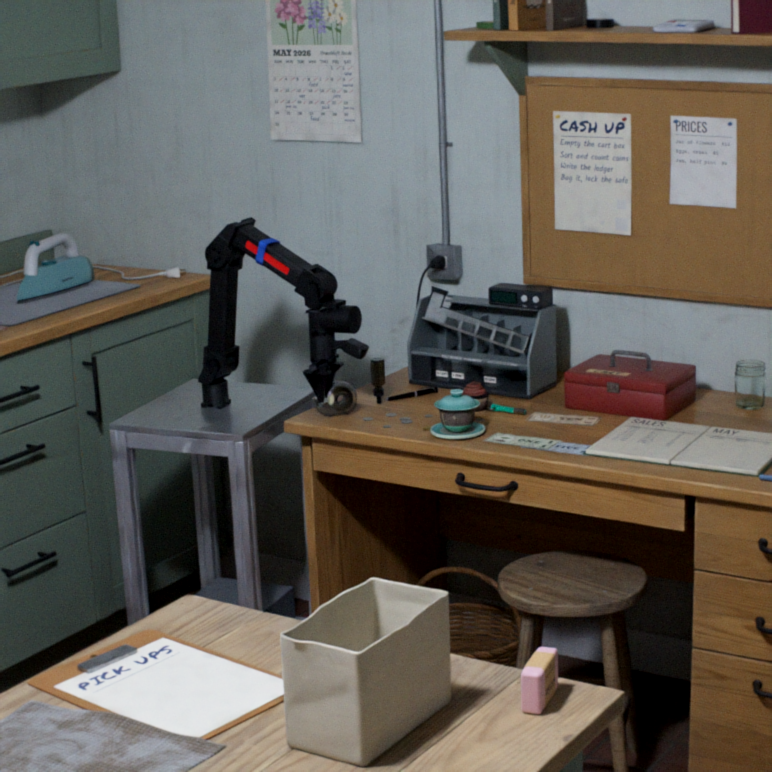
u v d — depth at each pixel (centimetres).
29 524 411.6
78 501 426.0
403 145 418.6
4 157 472.0
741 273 375.9
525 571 359.5
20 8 427.2
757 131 365.3
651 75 377.6
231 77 442.5
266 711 212.3
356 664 193.1
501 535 424.7
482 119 404.5
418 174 418.3
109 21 455.2
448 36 378.3
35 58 433.2
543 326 387.0
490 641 420.6
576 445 350.7
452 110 408.4
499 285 393.7
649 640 413.2
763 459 332.8
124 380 437.2
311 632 204.4
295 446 461.3
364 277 434.9
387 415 377.6
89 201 481.1
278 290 451.3
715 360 386.5
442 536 434.9
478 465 354.7
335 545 394.3
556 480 345.1
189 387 410.5
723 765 339.5
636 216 386.8
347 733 196.6
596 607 340.8
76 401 421.7
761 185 368.0
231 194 452.1
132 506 387.3
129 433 381.7
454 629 422.3
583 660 425.0
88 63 450.4
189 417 385.2
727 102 367.5
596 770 368.4
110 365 431.9
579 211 394.2
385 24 412.7
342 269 438.1
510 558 431.5
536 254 403.8
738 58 365.1
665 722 389.1
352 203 431.3
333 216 435.6
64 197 486.1
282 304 451.7
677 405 369.5
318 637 206.5
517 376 400.9
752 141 366.6
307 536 387.9
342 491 394.2
